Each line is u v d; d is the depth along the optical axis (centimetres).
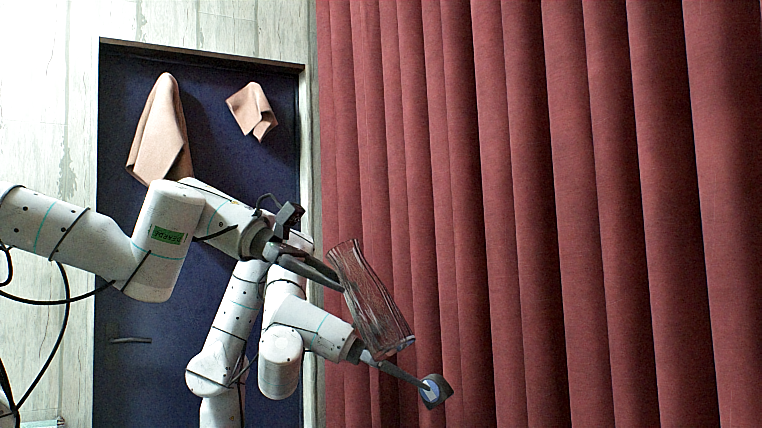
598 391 139.2
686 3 120.0
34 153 215.0
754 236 111.2
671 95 124.1
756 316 110.1
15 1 217.3
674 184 122.6
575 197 144.0
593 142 137.3
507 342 162.3
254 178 255.2
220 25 246.7
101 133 232.6
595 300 140.6
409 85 198.9
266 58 253.3
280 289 183.0
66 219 124.0
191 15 242.3
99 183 230.7
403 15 201.2
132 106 238.2
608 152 133.5
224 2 248.3
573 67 145.5
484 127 169.6
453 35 179.5
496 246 165.5
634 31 127.2
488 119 168.4
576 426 143.2
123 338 223.4
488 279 169.1
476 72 173.0
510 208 164.3
